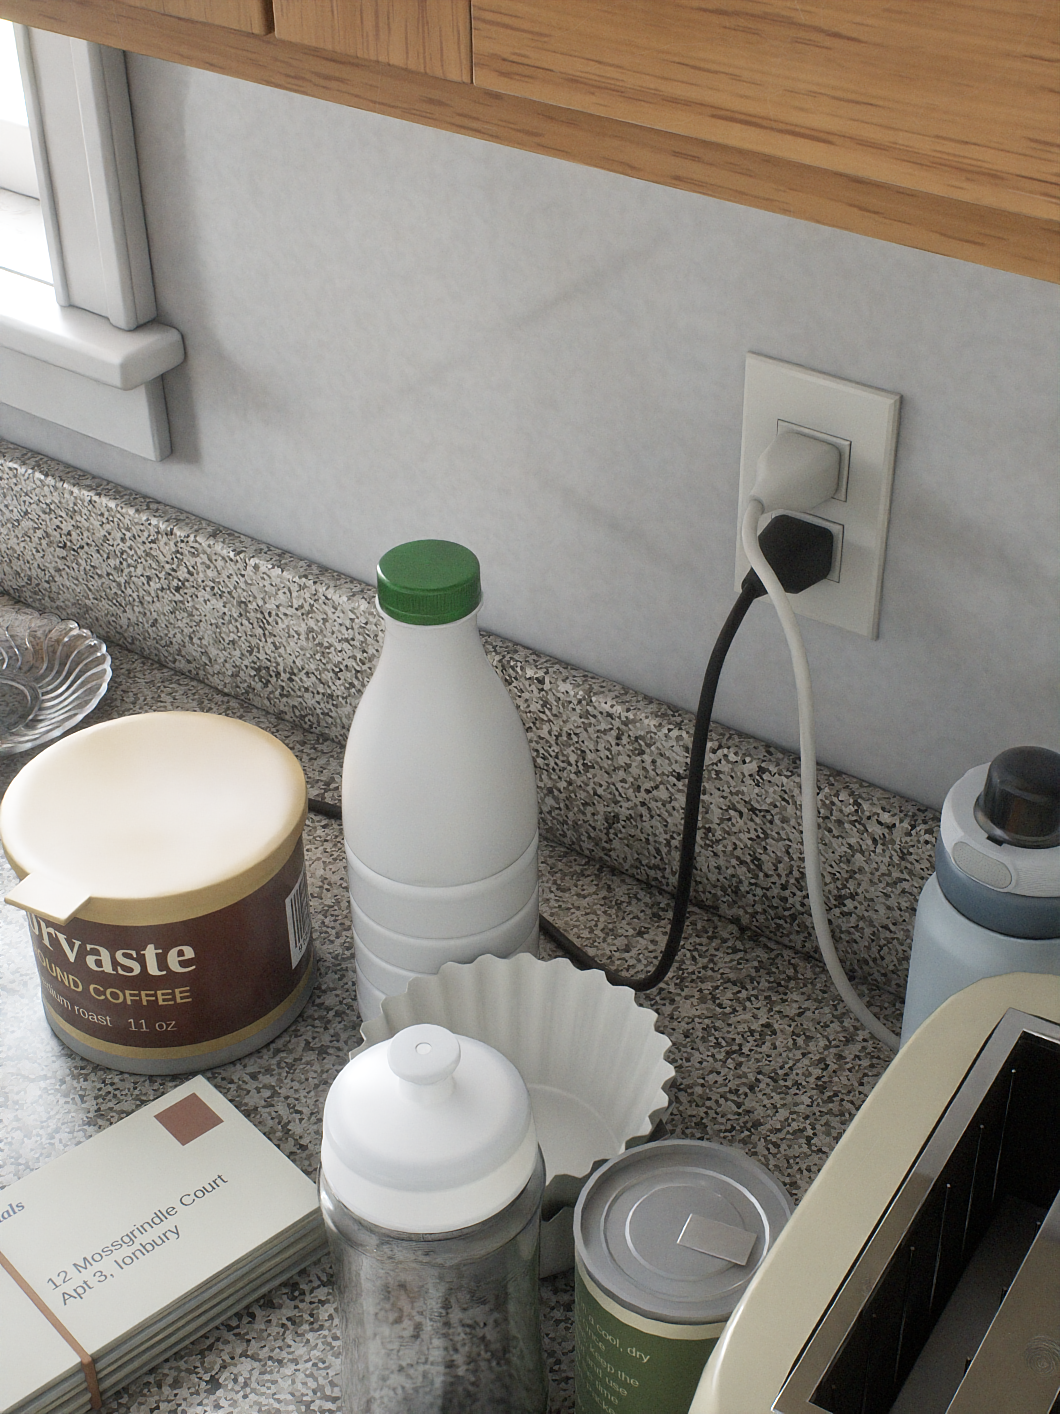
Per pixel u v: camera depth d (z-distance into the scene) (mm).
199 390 1068
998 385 782
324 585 1055
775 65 398
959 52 374
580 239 870
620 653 975
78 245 1045
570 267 880
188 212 1008
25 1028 938
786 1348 562
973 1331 650
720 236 826
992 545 819
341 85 494
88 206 1026
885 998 945
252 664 1120
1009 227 407
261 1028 918
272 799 901
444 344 947
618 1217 705
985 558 824
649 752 965
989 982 679
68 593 1195
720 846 966
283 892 897
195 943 871
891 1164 615
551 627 995
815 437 838
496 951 869
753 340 841
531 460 949
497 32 434
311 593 1059
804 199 432
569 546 961
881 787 916
